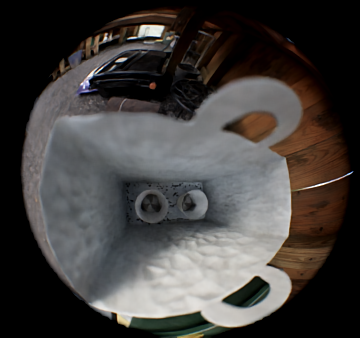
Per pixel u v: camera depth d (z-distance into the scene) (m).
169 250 0.188
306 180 0.183
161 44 0.974
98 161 0.135
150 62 0.359
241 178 0.302
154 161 0.159
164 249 0.192
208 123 0.077
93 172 0.124
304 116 0.159
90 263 0.051
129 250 0.161
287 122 0.058
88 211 0.095
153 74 0.326
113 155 0.120
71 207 0.058
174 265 0.132
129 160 0.150
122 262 0.113
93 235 0.092
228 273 0.093
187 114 0.612
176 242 0.234
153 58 0.392
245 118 0.464
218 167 0.224
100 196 0.148
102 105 0.408
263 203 0.216
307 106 0.128
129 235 0.248
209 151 0.132
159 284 0.079
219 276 0.091
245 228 0.258
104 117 0.052
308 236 0.113
